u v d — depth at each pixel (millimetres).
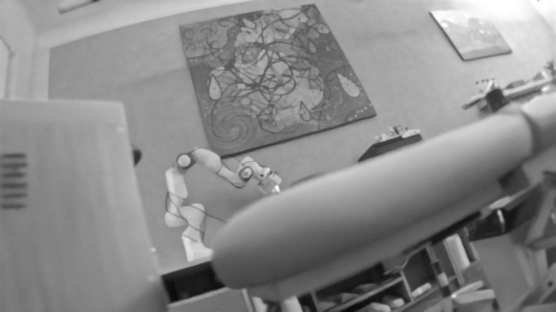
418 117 2786
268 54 2770
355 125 2645
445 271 1998
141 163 2257
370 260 367
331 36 2973
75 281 329
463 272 1904
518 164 367
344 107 2655
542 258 692
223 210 2211
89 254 357
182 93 2538
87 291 332
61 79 2435
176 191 1927
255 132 2445
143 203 2144
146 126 2379
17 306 268
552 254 885
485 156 334
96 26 2699
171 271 1388
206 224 2155
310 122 2549
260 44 2805
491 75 3230
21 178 340
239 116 2481
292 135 2479
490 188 433
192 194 2224
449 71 3111
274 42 2837
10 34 2037
